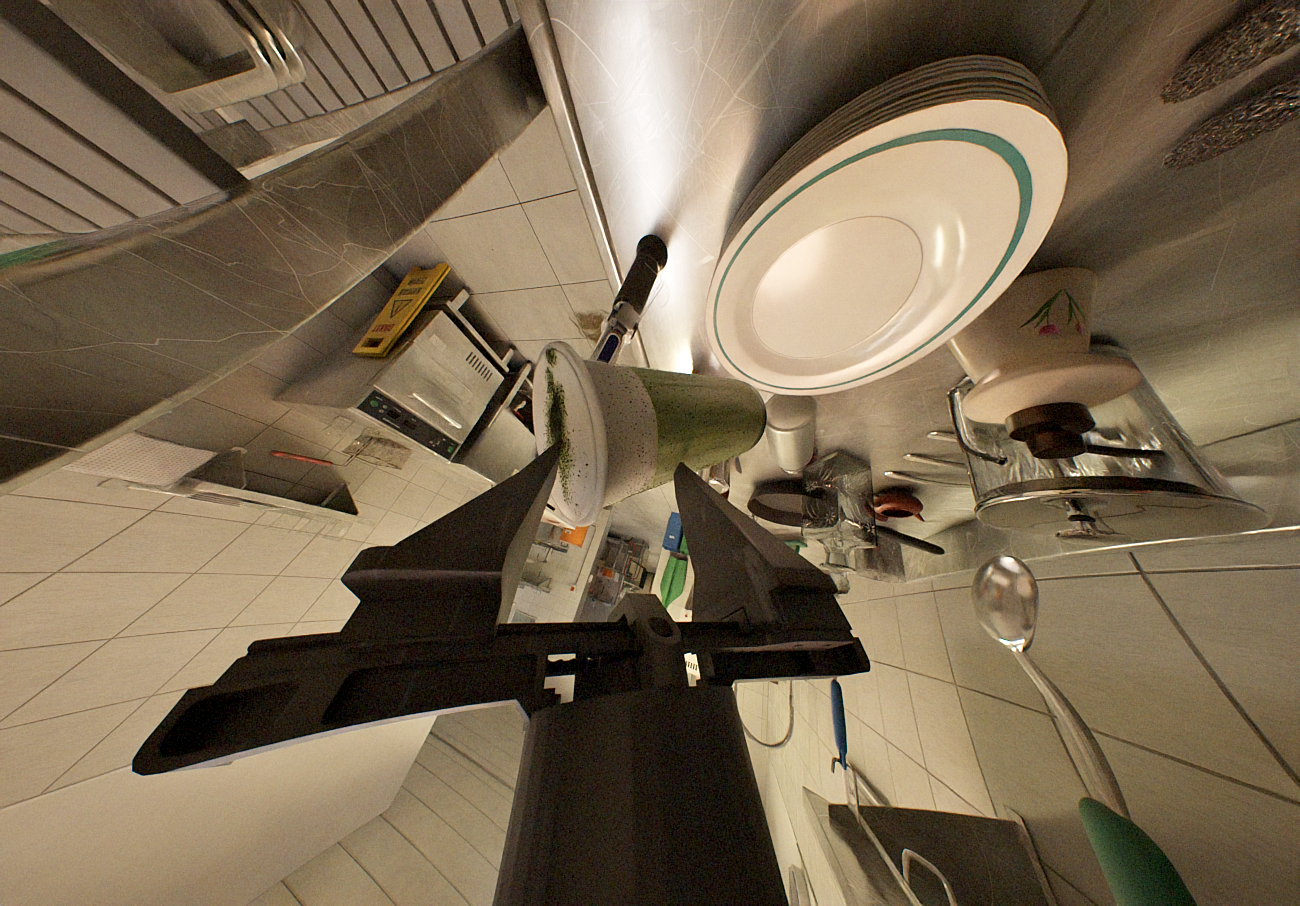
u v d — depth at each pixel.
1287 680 0.371
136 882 1.388
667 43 0.226
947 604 0.732
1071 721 0.254
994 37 0.204
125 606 1.198
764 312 0.306
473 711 3.347
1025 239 0.213
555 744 0.058
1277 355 0.316
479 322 1.801
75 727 1.198
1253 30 0.193
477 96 0.229
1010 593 0.279
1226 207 0.247
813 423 0.407
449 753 2.664
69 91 0.148
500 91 0.245
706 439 0.163
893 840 0.596
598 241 0.339
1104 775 0.242
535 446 2.100
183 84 0.525
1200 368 0.330
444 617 0.069
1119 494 0.254
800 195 0.215
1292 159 0.232
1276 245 0.261
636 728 0.056
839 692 0.636
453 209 1.253
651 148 0.268
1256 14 0.192
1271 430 0.369
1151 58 0.207
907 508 0.602
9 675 1.109
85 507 1.120
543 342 1.791
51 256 0.119
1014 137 0.182
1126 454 0.226
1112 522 0.283
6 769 1.149
